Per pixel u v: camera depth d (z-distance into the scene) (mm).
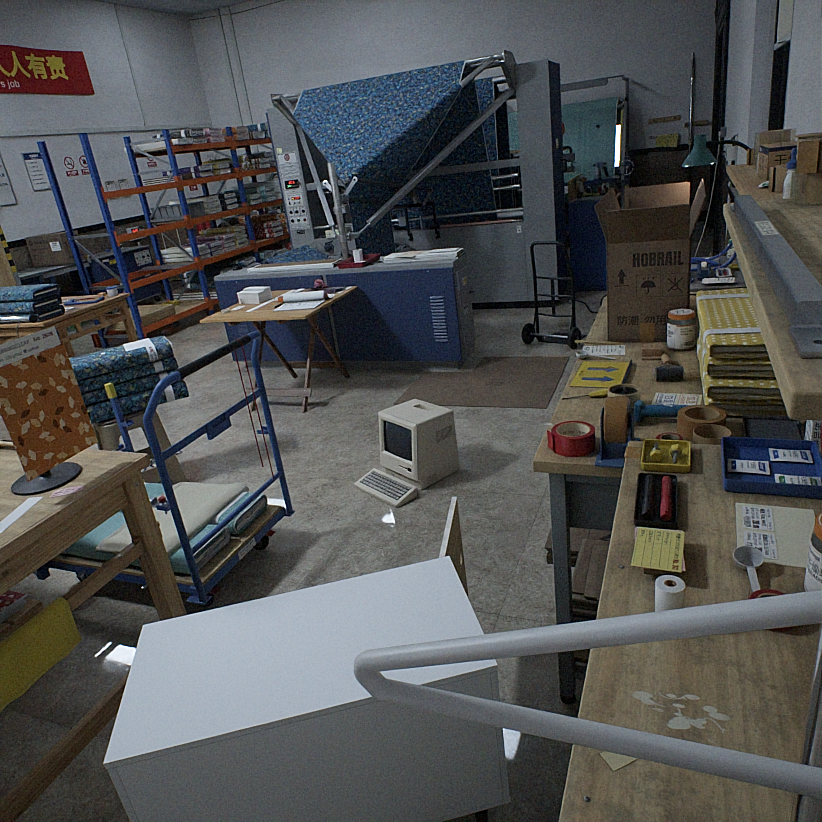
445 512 2873
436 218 5964
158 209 7124
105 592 2637
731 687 770
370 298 4567
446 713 255
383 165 4961
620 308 2198
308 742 1254
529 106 5261
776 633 838
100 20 8764
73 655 2302
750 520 1067
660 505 1119
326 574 2559
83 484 1729
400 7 9098
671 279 2101
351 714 1250
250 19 9947
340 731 1260
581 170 8369
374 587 1555
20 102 7750
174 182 6730
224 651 1414
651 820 637
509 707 247
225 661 1385
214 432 2295
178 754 1203
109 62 8926
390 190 5376
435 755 1333
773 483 1118
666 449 1325
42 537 1617
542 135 5313
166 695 1315
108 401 3188
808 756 327
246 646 1420
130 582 2681
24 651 1576
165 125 9889
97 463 1849
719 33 7363
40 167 8015
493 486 3030
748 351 1554
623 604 925
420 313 4471
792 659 796
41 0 7953
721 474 1214
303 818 1324
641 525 1088
